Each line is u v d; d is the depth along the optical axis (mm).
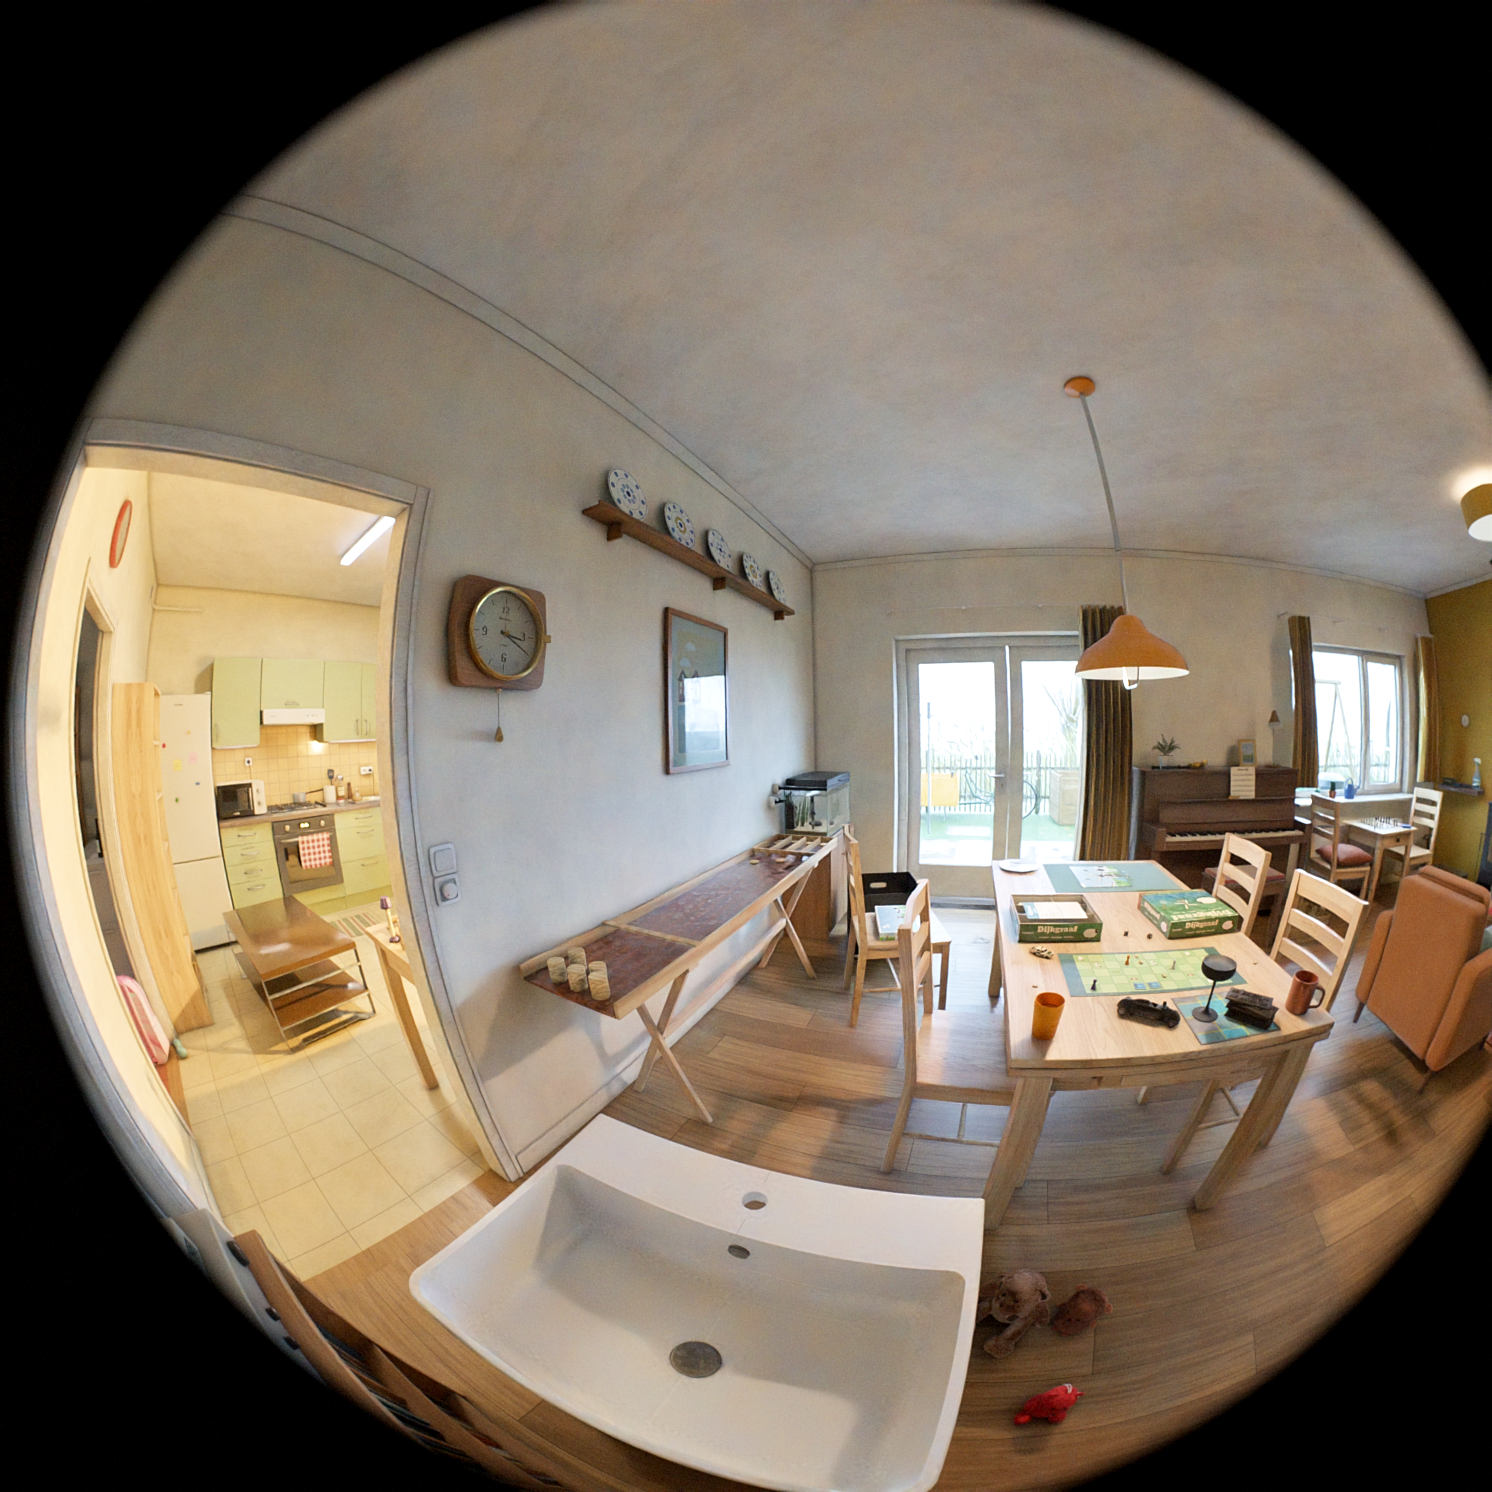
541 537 1291
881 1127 1371
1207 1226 511
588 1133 711
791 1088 1625
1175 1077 666
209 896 1469
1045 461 1924
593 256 761
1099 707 2929
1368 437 669
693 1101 1424
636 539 1734
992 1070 1107
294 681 2482
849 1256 456
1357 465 885
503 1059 1078
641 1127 1346
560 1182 595
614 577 1640
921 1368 266
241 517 1211
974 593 3357
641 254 794
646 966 1324
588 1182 603
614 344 1175
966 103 261
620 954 1392
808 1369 294
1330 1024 494
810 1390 246
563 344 1115
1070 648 3313
